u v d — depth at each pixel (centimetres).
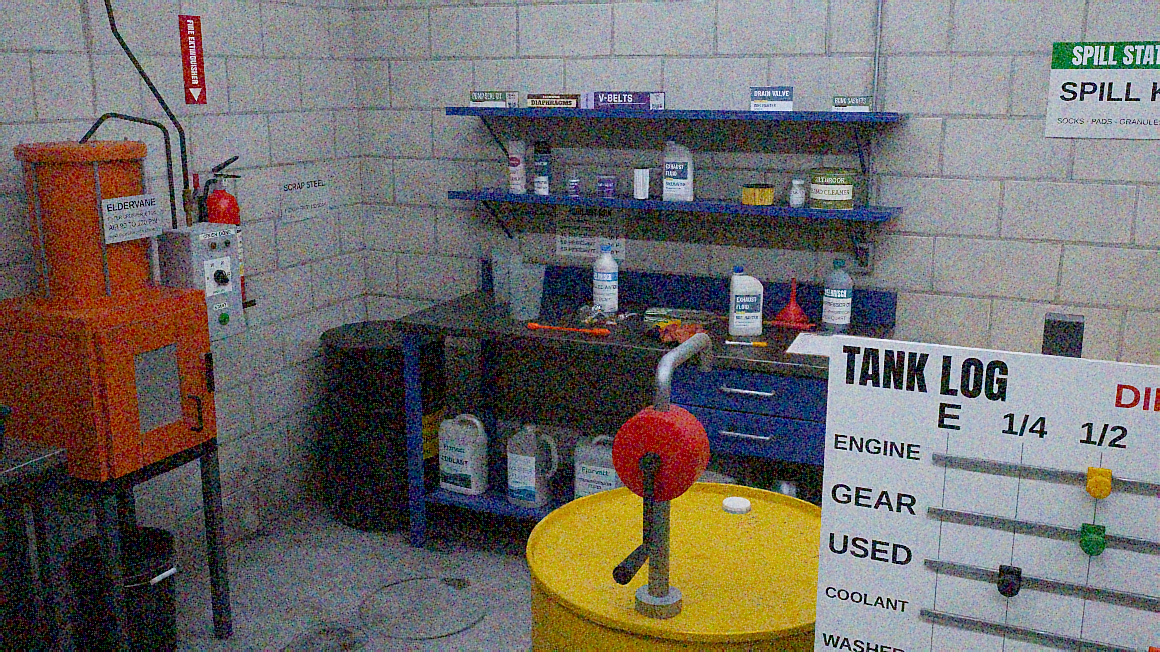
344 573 387.4
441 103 440.5
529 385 450.3
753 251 398.2
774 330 371.1
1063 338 116.8
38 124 317.5
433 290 460.7
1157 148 336.7
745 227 397.6
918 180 368.5
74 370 286.4
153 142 358.0
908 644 130.0
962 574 125.5
